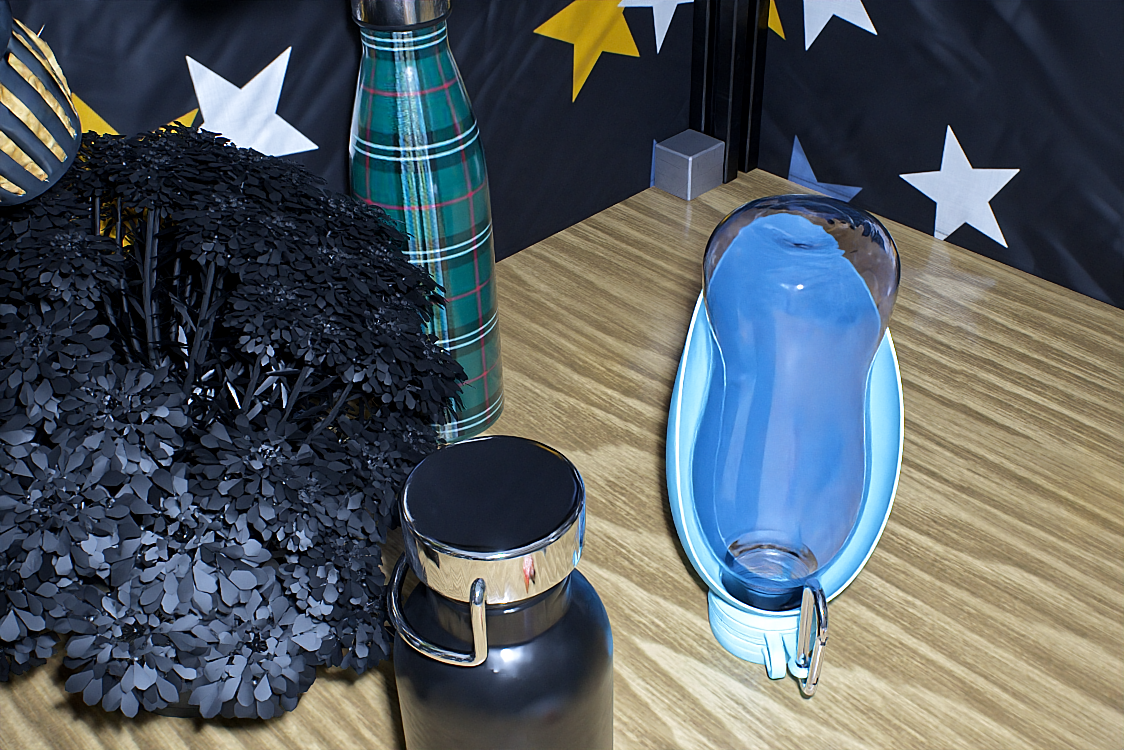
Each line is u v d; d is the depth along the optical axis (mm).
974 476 651
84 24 575
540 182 843
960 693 534
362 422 485
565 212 874
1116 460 660
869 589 586
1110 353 741
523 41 777
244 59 642
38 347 400
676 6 868
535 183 839
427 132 580
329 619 421
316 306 450
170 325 500
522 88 794
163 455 406
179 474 410
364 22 561
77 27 573
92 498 392
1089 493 639
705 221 886
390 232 500
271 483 395
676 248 855
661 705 533
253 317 418
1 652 434
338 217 470
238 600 400
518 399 716
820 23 854
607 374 734
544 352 755
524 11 767
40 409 405
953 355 743
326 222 472
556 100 821
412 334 469
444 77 579
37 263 399
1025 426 685
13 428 394
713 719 526
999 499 636
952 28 783
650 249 855
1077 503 632
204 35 620
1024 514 627
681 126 928
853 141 877
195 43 619
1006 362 736
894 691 536
